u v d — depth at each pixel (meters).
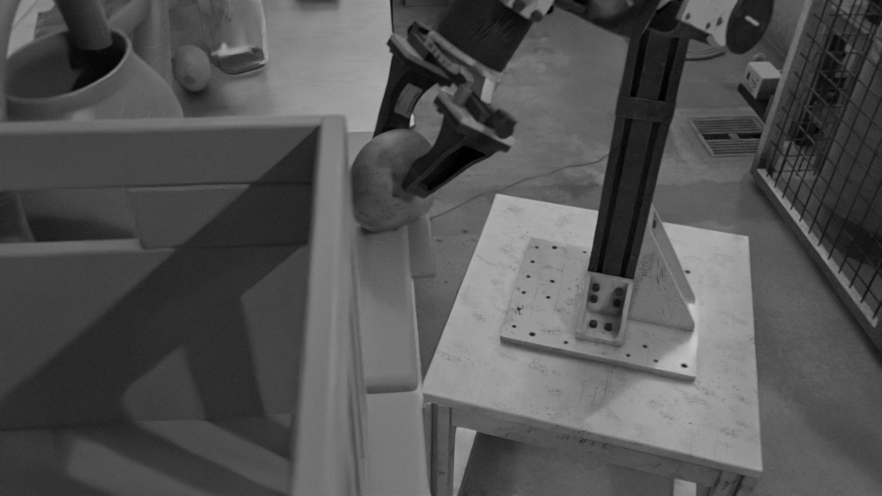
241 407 0.433
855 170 1.782
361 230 0.591
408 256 0.571
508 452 1.428
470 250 1.898
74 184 0.331
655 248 0.939
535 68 2.707
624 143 0.874
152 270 0.365
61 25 0.966
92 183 0.331
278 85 0.857
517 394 0.929
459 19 0.504
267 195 0.343
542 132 2.357
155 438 0.426
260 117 0.326
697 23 0.580
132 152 0.323
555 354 0.982
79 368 0.403
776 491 1.370
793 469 1.407
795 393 1.550
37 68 0.498
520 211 1.226
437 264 1.854
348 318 0.280
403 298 0.531
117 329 0.387
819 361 1.620
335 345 0.222
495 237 1.172
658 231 0.987
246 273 0.370
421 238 0.591
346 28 0.983
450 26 0.508
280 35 0.964
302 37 0.960
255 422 0.436
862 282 1.659
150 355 0.401
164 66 0.602
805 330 1.693
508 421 0.921
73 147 0.320
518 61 2.750
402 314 0.518
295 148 0.328
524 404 0.917
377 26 0.990
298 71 0.885
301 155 0.331
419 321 1.699
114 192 0.450
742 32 0.616
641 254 0.950
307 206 0.348
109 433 0.428
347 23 0.996
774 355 1.632
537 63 2.739
